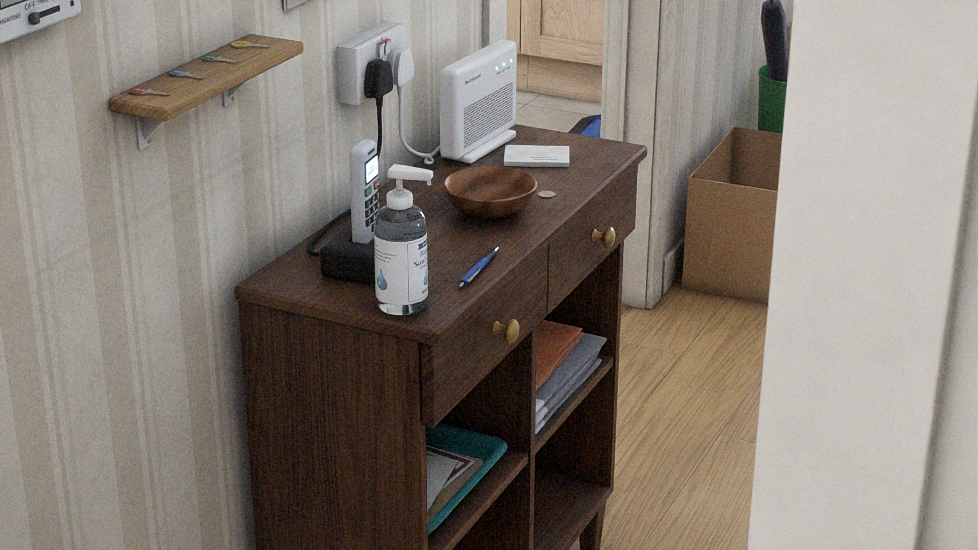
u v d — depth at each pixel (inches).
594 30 202.14
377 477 85.59
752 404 136.51
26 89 68.24
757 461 34.40
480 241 89.78
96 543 79.10
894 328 31.28
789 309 32.57
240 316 85.46
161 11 75.75
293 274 85.74
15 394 71.36
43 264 71.42
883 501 32.84
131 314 78.14
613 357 110.20
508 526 101.56
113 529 80.19
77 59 70.89
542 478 115.69
